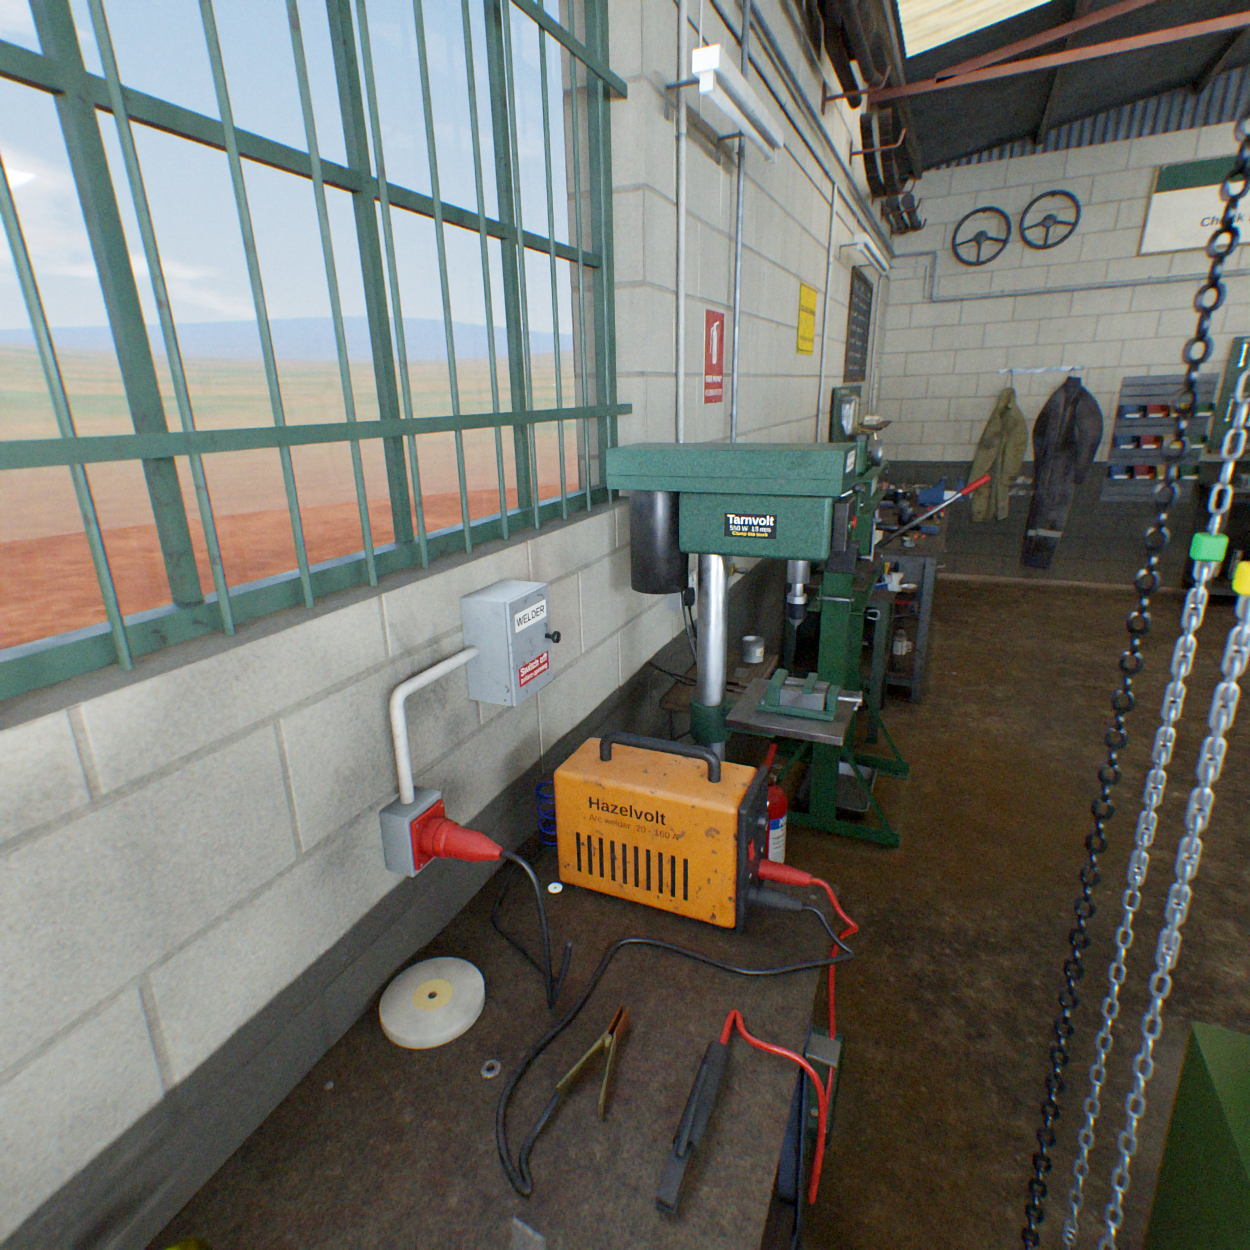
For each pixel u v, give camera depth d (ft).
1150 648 16.394
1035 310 20.420
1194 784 11.003
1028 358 20.781
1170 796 10.702
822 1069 6.395
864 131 12.985
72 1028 2.357
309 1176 2.868
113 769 2.362
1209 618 18.271
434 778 3.894
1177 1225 4.581
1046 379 20.750
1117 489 20.769
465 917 4.189
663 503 5.265
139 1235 2.651
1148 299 19.423
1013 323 20.697
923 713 13.456
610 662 5.871
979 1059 6.667
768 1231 4.899
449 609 3.854
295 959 3.144
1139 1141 5.993
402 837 3.492
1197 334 2.083
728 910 3.939
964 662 15.833
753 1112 3.050
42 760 2.178
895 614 17.466
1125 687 2.360
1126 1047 6.789
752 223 8.224
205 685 2.617
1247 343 18.696
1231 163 18.116
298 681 2.991
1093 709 13.484
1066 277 19.958
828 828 9.967
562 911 4.212
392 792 3.608
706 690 5.642
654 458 5.057
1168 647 16.429
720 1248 2.595
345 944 3.412
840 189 12.492
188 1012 2.709
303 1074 3.266
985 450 21.545
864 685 12.176
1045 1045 6.803
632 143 5.482
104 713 2.317
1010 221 20.109
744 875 3.832
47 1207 2.353
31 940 2.208
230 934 2.832
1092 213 19.398
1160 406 19.857
